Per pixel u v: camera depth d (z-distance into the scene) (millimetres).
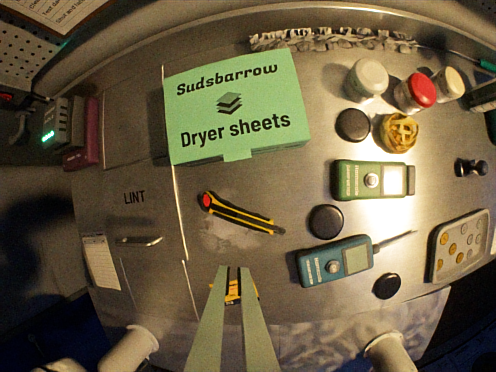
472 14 103
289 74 230
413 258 284
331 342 385
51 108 263
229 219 315
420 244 280
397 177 258
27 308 539
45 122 267
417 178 275
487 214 225
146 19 218
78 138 316
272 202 317
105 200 364
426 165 270
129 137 349
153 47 268
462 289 997
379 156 285
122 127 351
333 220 293
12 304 446
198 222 338
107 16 179
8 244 540
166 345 459
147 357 444
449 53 215
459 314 999
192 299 354
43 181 854
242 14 229
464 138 246
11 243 562
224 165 324
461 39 172
